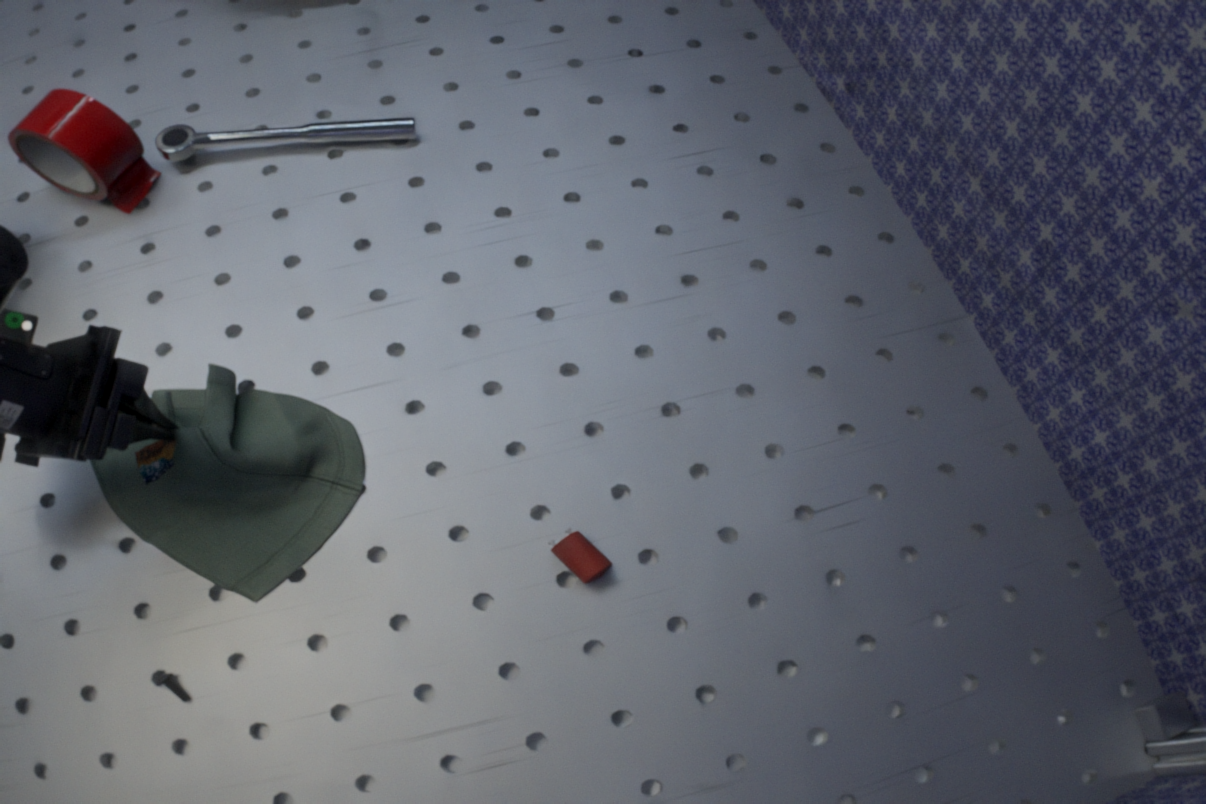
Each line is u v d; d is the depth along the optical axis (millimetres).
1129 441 553
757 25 815
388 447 631
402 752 547
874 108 711
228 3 812
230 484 594
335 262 690
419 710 559
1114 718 567
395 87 766
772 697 571
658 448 638
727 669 577
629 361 665
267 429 597
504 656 576
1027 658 585
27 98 759
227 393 603
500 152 739
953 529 621
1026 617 597
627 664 577
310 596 586
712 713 565
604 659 577
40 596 573
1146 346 512
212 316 667
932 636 590
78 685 550
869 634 589
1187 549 523
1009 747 559
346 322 669
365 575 593
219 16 803
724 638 586
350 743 548
